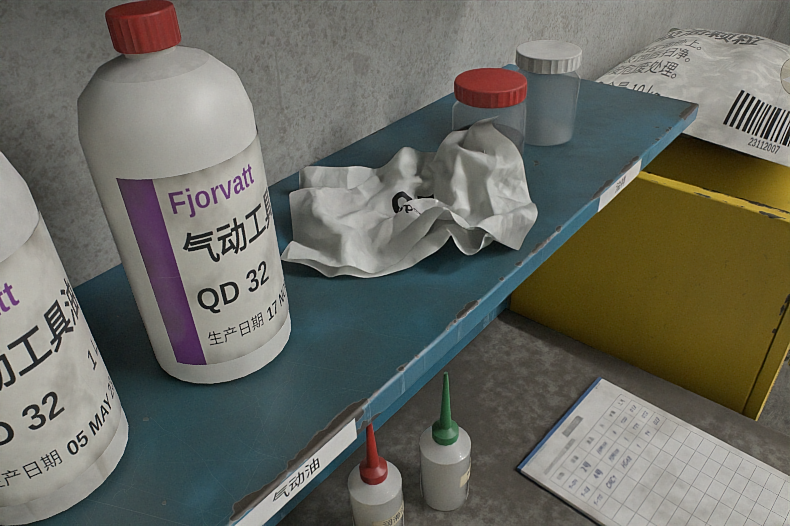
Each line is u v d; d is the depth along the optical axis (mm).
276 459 329
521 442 841
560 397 902
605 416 861
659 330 943
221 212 313
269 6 514
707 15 1457
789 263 769
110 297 448
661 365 971
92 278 469
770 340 833
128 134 281
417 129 664
